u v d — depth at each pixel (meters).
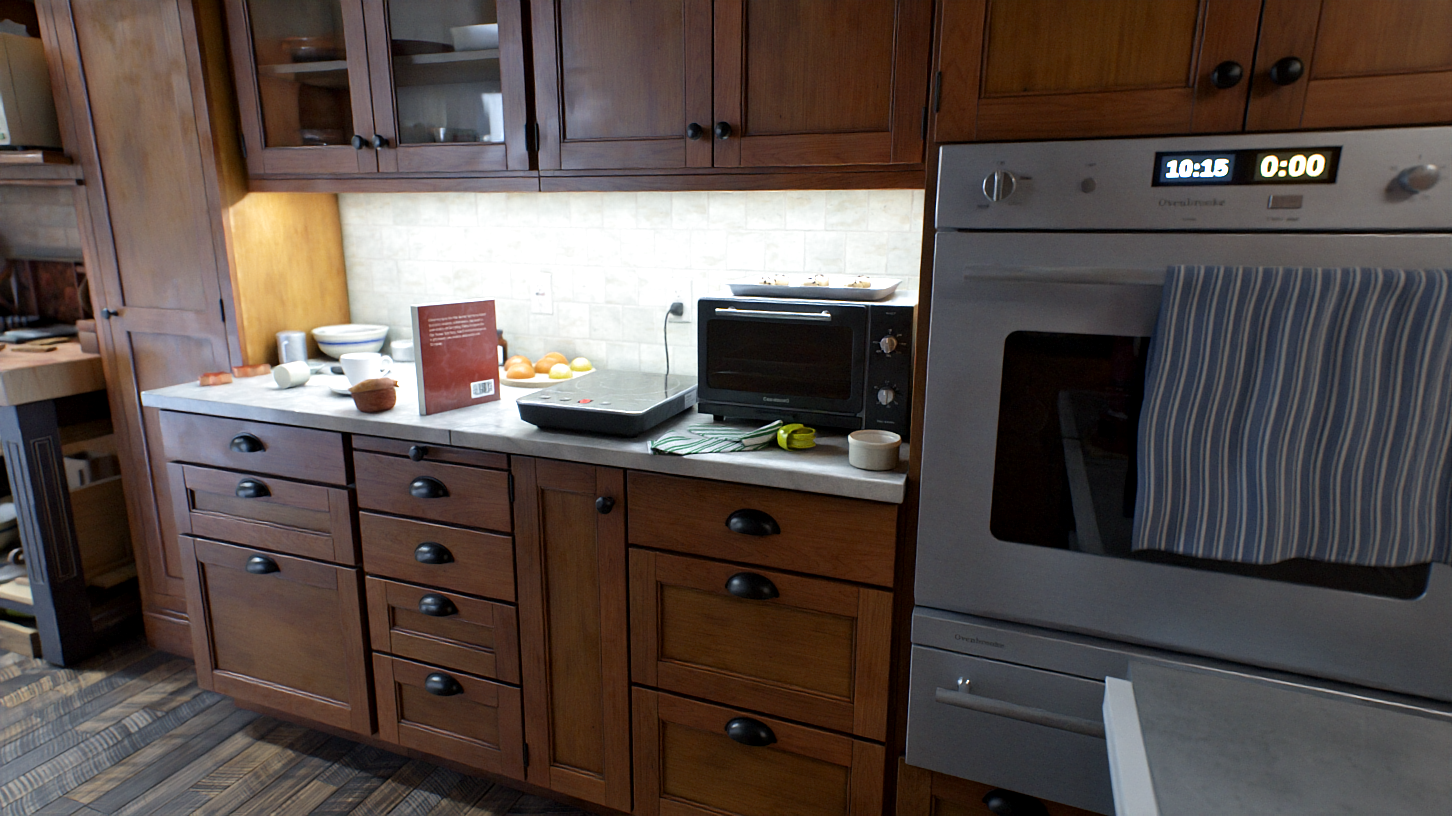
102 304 2.286
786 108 1.543
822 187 1.558
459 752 1.791
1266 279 0.984
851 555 1.353
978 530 1.238
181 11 1.960
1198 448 1.047
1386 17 0.976
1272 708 0.976
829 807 1.481
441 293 2.314
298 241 2.266
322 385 1.976
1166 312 1.032
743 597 1.414
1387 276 0.943
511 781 1.882
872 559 1.340
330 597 1.856
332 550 1.808
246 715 2.163
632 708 1.589
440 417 1.671
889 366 1.467
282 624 1.935
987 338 1.176
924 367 1.264
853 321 1.473
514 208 2.168
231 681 2.033
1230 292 0.998
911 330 1.440
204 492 1.941
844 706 1.416
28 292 2.959
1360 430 0.977
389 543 1.740
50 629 2.372
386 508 1.722
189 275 2.150
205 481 1.916
